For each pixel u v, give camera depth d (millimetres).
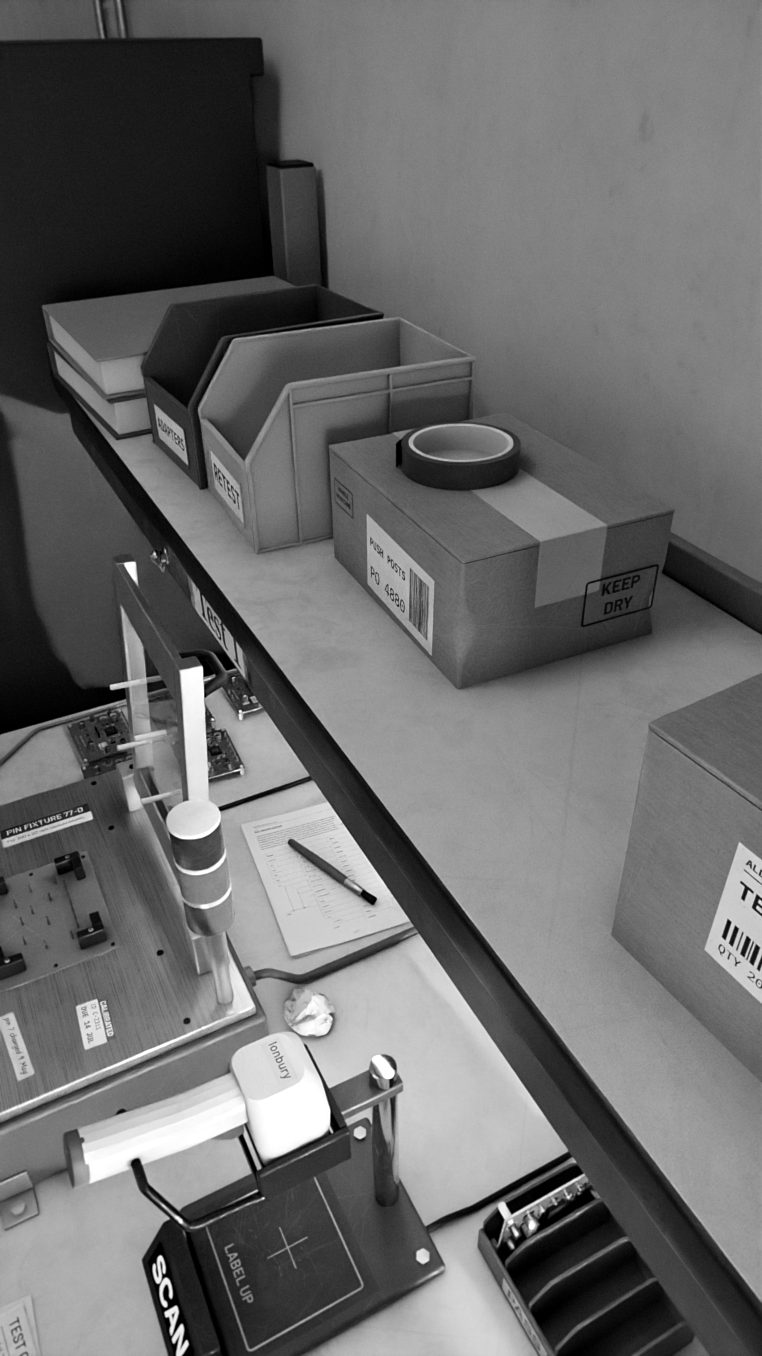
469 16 821
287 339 793
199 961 896
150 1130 610
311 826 1225
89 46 1069
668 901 378
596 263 763
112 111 1110
